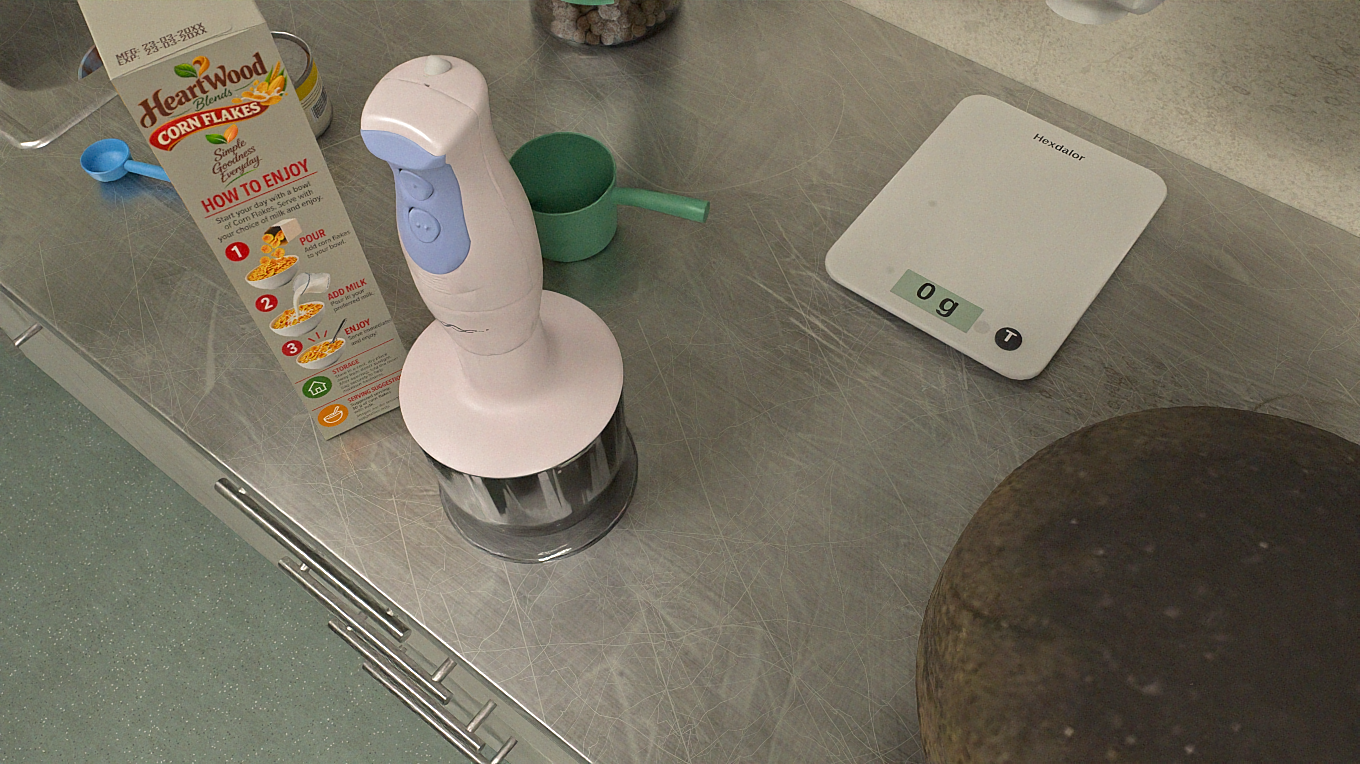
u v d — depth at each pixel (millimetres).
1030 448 742
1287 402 753
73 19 1268
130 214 881
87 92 953
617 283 827
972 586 470
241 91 534
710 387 777
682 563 708
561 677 672
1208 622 419
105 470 1811
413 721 1577
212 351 808
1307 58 758
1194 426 500
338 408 746
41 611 1686
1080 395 762
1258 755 398
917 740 645
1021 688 437
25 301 839
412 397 643
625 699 664
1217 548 437
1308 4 732
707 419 763
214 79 523
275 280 634
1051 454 503
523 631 688
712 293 819
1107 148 880
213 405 784
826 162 883
